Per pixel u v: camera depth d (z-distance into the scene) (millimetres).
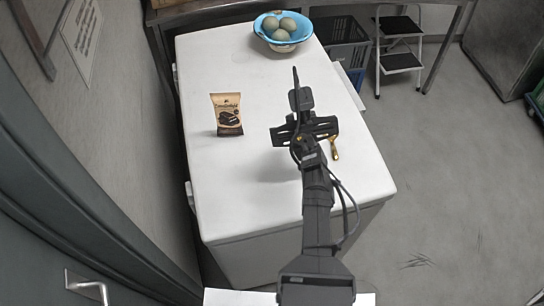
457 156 1910
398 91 2198
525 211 1678
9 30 269
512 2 1667
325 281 407
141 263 676
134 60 998
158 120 1293
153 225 855
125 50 885
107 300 515
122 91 798
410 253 1592
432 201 1748
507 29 1830
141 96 1034
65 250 502
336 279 402
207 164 896
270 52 1138
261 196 846
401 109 2109
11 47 277
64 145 392
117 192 621
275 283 1534
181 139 1946
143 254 657
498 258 1532
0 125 252
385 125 2034
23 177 323
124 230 576
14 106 269
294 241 971
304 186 549
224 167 891
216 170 886
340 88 1045
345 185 861
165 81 1725
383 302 1463
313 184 532
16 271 343
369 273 1547
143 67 1142
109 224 506
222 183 866
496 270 1494
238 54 1134
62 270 483
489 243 1587
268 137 942
